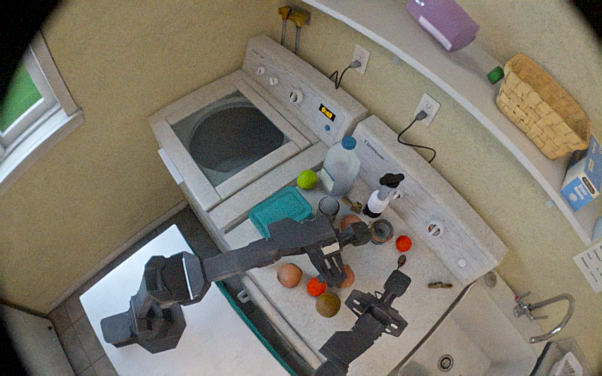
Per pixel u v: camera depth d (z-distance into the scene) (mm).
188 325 794
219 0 956
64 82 708
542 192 708
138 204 1568
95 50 731
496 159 802
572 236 666
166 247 893
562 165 455
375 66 976
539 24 436
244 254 530
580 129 417
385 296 601
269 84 1235
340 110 1034
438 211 920
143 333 687
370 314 564
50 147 829
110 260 1678
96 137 1024
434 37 549
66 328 1405
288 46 1281
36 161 810
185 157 1049
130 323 667
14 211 819
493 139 771
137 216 1635
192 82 1231
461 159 924
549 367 814
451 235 917
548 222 734
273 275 907
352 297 646
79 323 1449
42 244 1088
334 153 889
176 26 925
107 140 1087
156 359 727
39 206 951
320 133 1155
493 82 511
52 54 587
